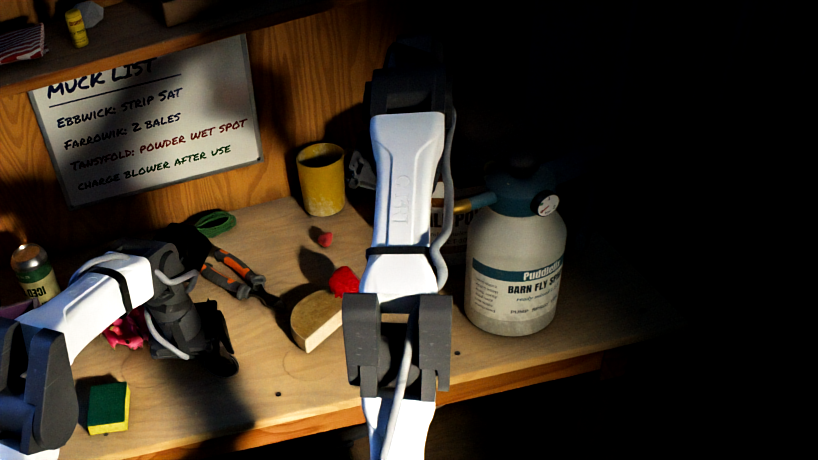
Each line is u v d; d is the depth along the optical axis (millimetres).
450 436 1613
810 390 1301
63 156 1392
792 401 1314
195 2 1086
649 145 1677
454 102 1248
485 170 1047
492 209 1007
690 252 1456
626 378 1137
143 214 1492
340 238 1359
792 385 1267
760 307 1328
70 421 815
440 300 648
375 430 728
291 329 1182
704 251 1448
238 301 1296
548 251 999
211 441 1143
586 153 998
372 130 725
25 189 1435
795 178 1828
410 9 1286
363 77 1355
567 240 1106
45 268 1334
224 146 1408
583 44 1558
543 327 1088
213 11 1097
